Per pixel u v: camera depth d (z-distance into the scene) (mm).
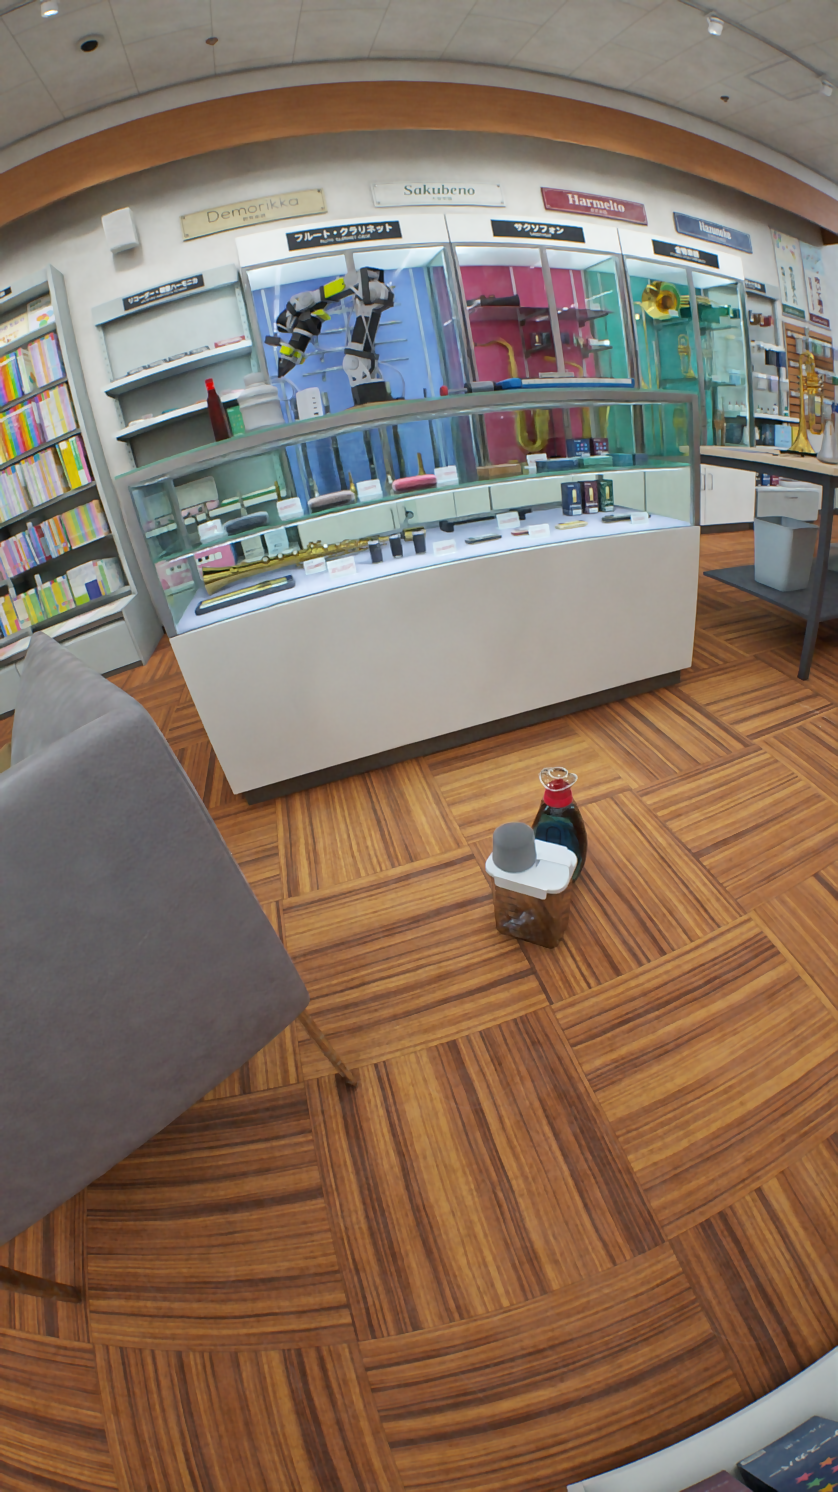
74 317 1939
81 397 2156
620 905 981
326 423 959
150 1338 397
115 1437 226
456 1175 624
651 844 1095
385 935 1026
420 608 1253
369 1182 629
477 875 1119
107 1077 389
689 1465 153
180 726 1989
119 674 2750
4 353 1877
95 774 335
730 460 1490
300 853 1267
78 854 335
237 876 458
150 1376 340
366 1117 720
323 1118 725
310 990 940
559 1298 443
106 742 338
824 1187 450
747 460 1413
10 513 2301
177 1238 550
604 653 1462
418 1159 652
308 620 1196
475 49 1013
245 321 2261
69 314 1905
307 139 1599
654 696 1593
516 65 1160
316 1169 652
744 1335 318
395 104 1353
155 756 370
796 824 1040
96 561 2653
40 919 319
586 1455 230
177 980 426
